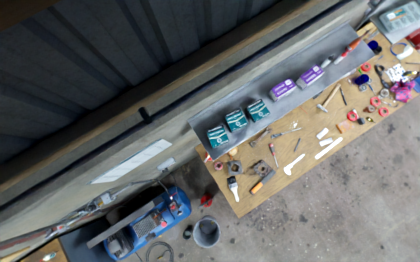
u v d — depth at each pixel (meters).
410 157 2.919
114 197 1.616
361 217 2.774
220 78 0.711
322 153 2.030
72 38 0.609
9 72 0.576
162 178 2.893
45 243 2.029
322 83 1.177
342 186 2.852
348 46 1.181
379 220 2.765
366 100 2.130
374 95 2.140
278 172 2.000
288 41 1.075
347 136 2.061
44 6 0.401
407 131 2.990
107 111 0.932
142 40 0.752
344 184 2.857
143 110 0.683
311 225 2.760
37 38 0.529
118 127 0.996
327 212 2.790
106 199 1.524
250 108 1.104
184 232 2.754
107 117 0.927
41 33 0.534
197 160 2.936
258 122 1.137
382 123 3.015
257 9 0.985
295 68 1.196
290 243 2.720
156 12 0.669
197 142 1.935
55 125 0.877
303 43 1.111
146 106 1.014
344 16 1.113
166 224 2.131
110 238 2.089
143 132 0.990
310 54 1.212
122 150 0.978
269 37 1.080
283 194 2.839
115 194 1.542
